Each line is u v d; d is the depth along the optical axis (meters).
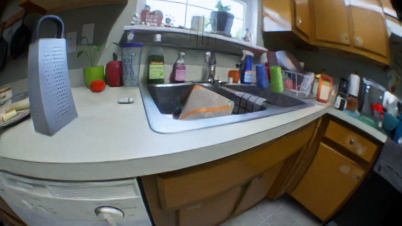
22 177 0.086
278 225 0.661
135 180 0.194
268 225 0.686
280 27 0.787
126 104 0.374
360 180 0.298
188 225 0.534
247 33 0.859
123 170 0.171
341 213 0.313
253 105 0.493
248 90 0.919
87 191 0.162
